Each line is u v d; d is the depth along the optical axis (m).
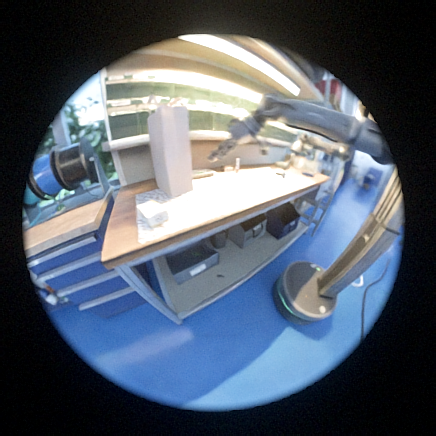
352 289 0.812
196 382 0.436
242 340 0.669
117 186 0.826
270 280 1.073
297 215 1.370
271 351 0.577
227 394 0.371
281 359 0.517
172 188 0.480
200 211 0.397
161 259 1.113
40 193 0.324
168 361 0.536
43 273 0.295
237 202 0.449
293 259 1.256
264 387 0.383
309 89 0.664
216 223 0.370
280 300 0.780
